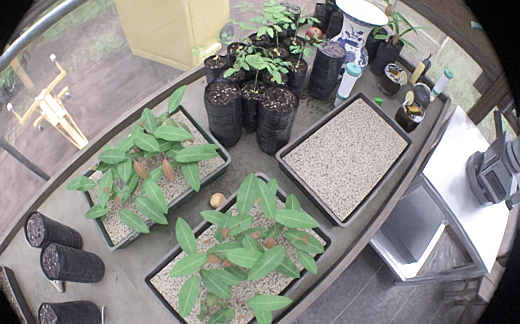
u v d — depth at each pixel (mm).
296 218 471
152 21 1504
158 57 1876
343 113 684
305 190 598
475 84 715
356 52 644
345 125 665
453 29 625
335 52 604
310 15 937
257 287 494
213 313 468
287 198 527
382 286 1219
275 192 528
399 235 1104
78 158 635
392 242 1167
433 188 652
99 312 475
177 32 1509
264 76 628
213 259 444
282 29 732
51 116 1153
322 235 541
